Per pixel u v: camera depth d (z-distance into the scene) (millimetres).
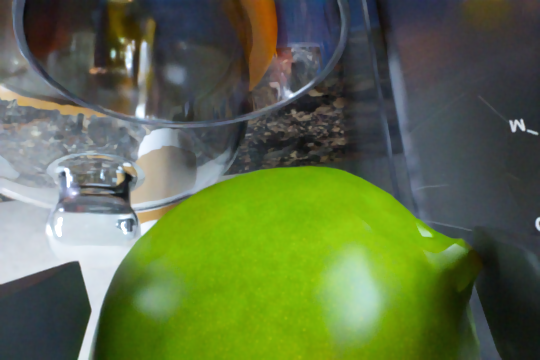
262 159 575
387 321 93
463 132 194
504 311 99
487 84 199
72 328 110
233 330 92
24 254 588
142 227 491
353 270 94
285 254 95
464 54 204
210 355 92
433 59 205
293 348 90
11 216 604
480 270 107
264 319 91
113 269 573
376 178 281
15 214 604
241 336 92
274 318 91
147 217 490
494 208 184
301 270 93
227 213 102
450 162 190
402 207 114
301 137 548
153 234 110
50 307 102
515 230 181
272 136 543
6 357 91
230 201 105
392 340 93
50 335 102
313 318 91
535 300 88
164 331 96
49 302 102
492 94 198
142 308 101
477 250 111
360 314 92
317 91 491
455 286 106
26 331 96
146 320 99
